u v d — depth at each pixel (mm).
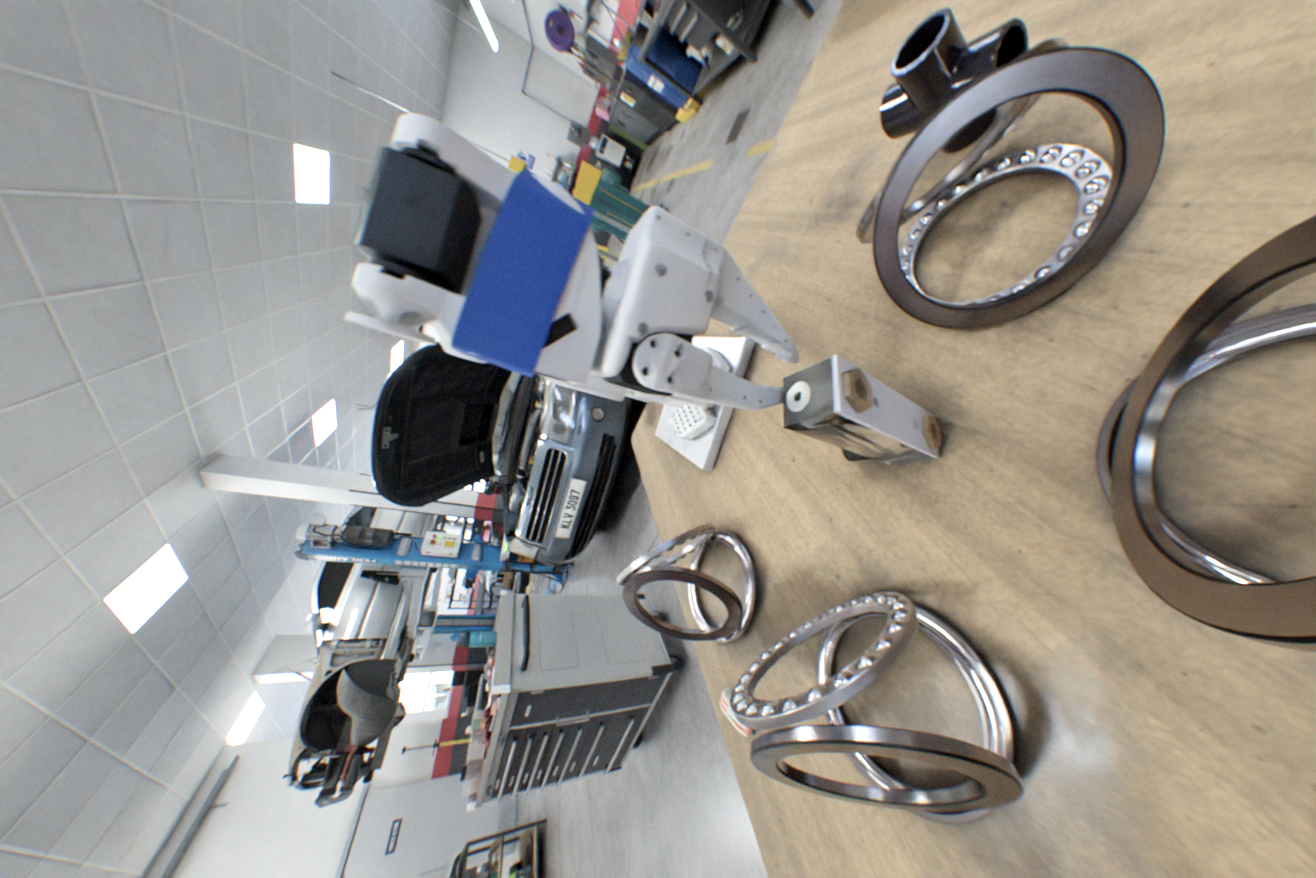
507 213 88
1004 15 177
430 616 5320
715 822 1264
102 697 2214
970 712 137
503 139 6153
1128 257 120
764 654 189
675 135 4552
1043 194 150
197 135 2055
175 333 2284
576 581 3836
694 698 1573
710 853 1244
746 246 406
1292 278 64
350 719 3012
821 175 306
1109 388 120
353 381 5350
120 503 2142
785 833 196
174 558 2648
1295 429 83
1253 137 96
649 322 108
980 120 173
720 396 143
